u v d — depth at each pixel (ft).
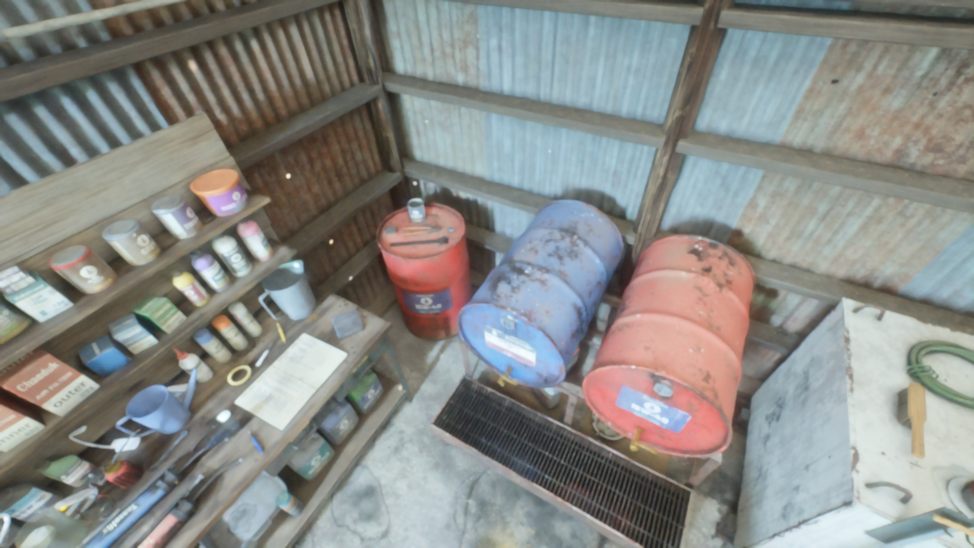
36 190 4.138
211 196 5.189
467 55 7.146
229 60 5.798
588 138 7.029
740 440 8.004
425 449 8.078
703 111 5.896
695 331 5.132
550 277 5.911
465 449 7.348
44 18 4.180
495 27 6.615
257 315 7.044
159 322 5.173
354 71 7.720
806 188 5.886
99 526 4.701
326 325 6.838
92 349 4.798
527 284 5.796
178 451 5.413
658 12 4.956
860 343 5.303
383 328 6.750
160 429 5.433
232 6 5.645
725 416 4.639
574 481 7.054
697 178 6.562
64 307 4.321
